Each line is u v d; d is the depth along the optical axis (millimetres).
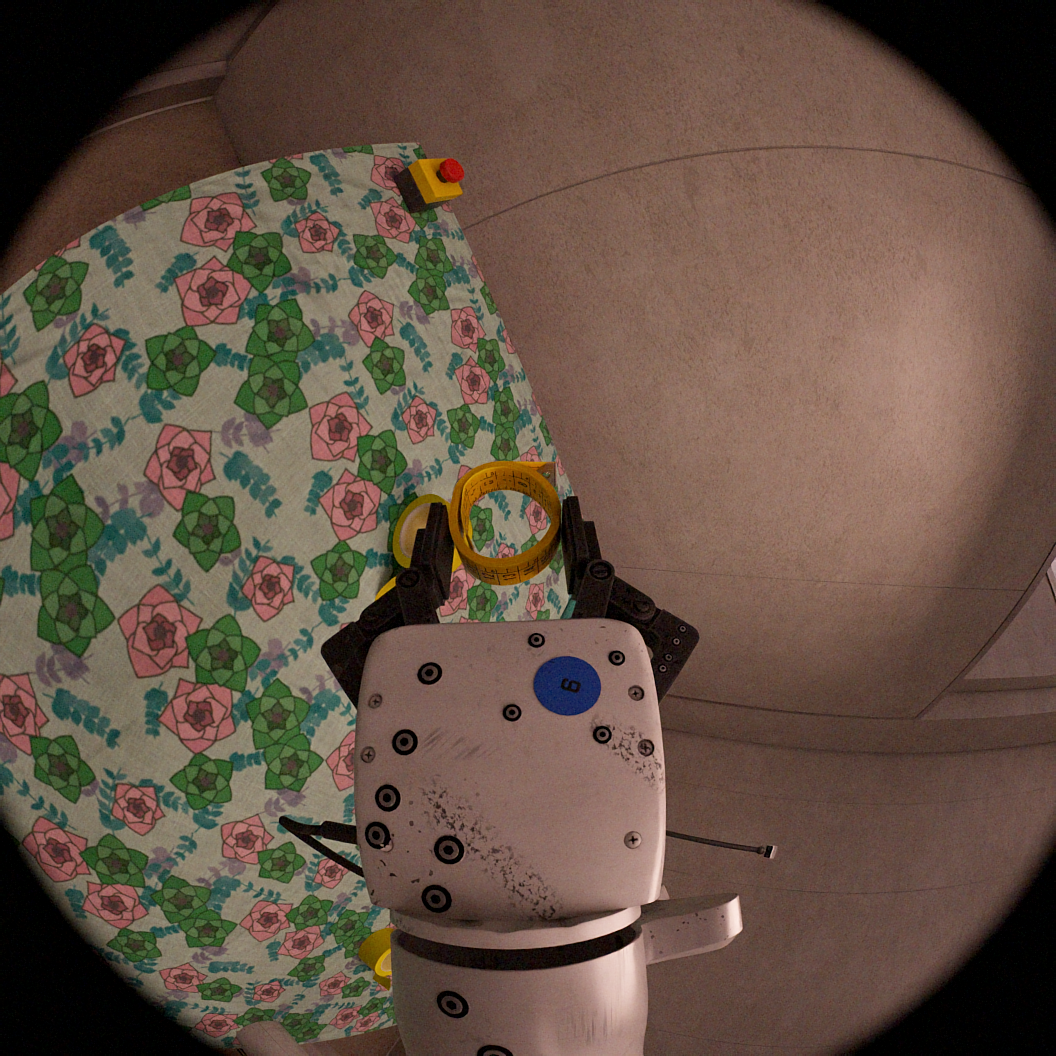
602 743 101
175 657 233
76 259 97
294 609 346
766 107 281
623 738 103
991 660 1013
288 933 253
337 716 384
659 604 1385
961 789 1062
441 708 108
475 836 81
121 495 192
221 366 257
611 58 300
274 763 307
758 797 1810
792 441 738
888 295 417
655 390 809
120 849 128
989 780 946
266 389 302
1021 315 234
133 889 118
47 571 130
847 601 971
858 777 1570
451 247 488
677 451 901
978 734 1047
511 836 81
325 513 376
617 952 56
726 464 864
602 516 1176
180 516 242
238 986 150
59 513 140
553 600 810
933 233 277
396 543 448
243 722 285
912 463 602
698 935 75
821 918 1049
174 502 236
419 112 458
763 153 353
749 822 1720
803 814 1596
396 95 424
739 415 760
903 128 167
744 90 272
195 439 248
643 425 890
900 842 1114
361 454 410
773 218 437
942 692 1002
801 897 1217
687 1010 917
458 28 279
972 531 587
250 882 241
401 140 519
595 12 219
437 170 369
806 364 605
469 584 583
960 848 800
